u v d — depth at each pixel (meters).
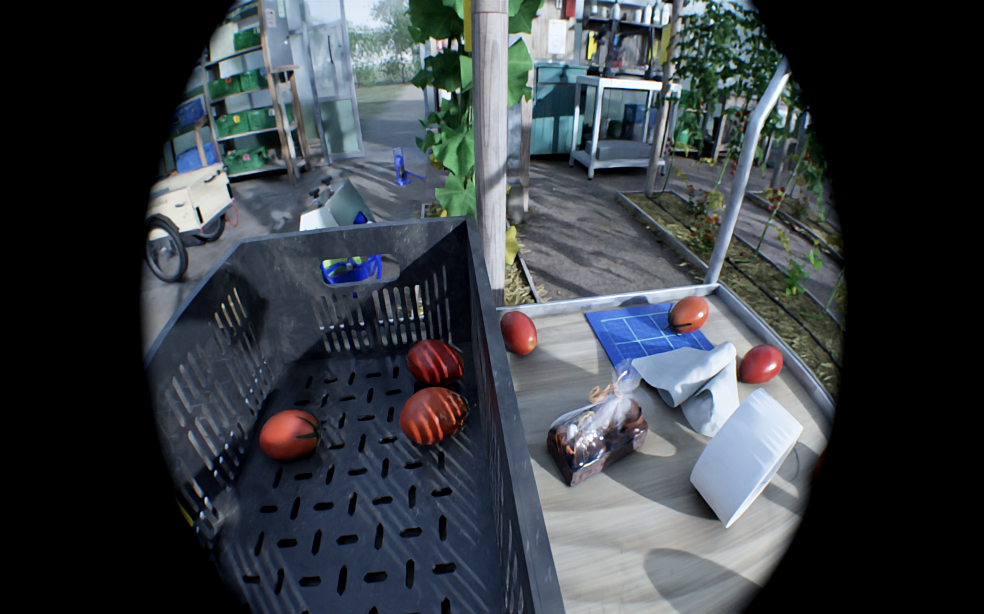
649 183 2.698
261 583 0.232
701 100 1.997
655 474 0.327
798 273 1.525
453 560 0.259
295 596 0.229
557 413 0.388
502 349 0.213
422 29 1.222
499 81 0.650
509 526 0.169
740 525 0.278
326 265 1.647
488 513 0.289
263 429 0.311
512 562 0.165
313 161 3.810
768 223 1.598
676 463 0.334
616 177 3.327
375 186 3.137
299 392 0.391
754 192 2.988
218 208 1.981
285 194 3.076
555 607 0.110
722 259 0.547
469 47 0.704
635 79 3.149
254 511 0.278
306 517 0.279
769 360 0.391
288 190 3.169
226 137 3.100
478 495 0.302
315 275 0.378
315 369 0.421
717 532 0.276
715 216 1.804
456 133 1.137
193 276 1.917
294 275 0.373
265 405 0.370
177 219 1.728
